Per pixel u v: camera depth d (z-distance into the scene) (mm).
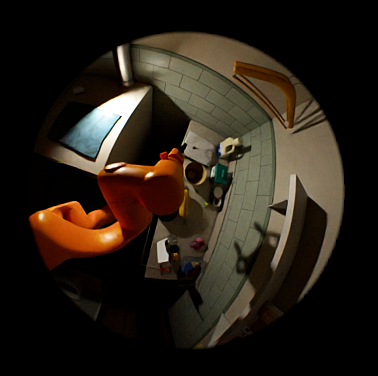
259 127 586
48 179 812
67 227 90
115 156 479
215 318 363
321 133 186
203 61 283
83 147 355
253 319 171
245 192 617
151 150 1500
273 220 383
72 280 586
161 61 305
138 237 1424
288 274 214
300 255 208
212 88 439
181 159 248
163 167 148
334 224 125
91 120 358
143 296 1086
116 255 1288
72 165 339
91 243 109
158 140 1324
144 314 769
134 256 1386
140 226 167
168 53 255
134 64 312
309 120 232
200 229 770
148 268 634
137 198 141
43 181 716
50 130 253
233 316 293
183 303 727
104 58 221
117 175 120
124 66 268
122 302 826
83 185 1147
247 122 606
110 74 354
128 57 229
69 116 299
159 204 136
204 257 764
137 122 570
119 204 133
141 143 868
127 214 145
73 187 1080
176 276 703
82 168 362
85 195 1159
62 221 87
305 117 250
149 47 214
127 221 151
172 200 134
